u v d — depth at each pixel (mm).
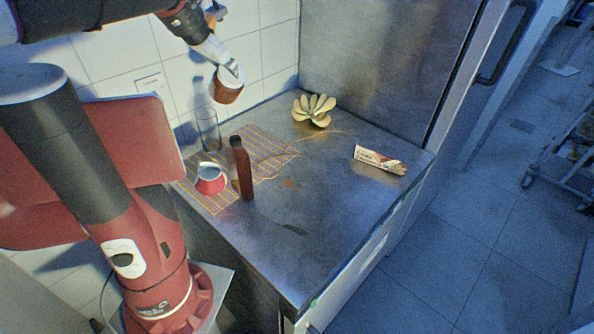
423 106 1023
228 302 1313
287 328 823
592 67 3791
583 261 1595
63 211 491
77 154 361
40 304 841
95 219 430
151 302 588
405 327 1483
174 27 576
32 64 334
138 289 557
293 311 700
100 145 393
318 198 908
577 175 2322
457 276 1687
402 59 991
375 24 995
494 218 1994
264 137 1115
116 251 483
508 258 1779
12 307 676
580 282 1491
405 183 964
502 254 1797
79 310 1130
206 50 637
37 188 431
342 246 789
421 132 1079
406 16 914
